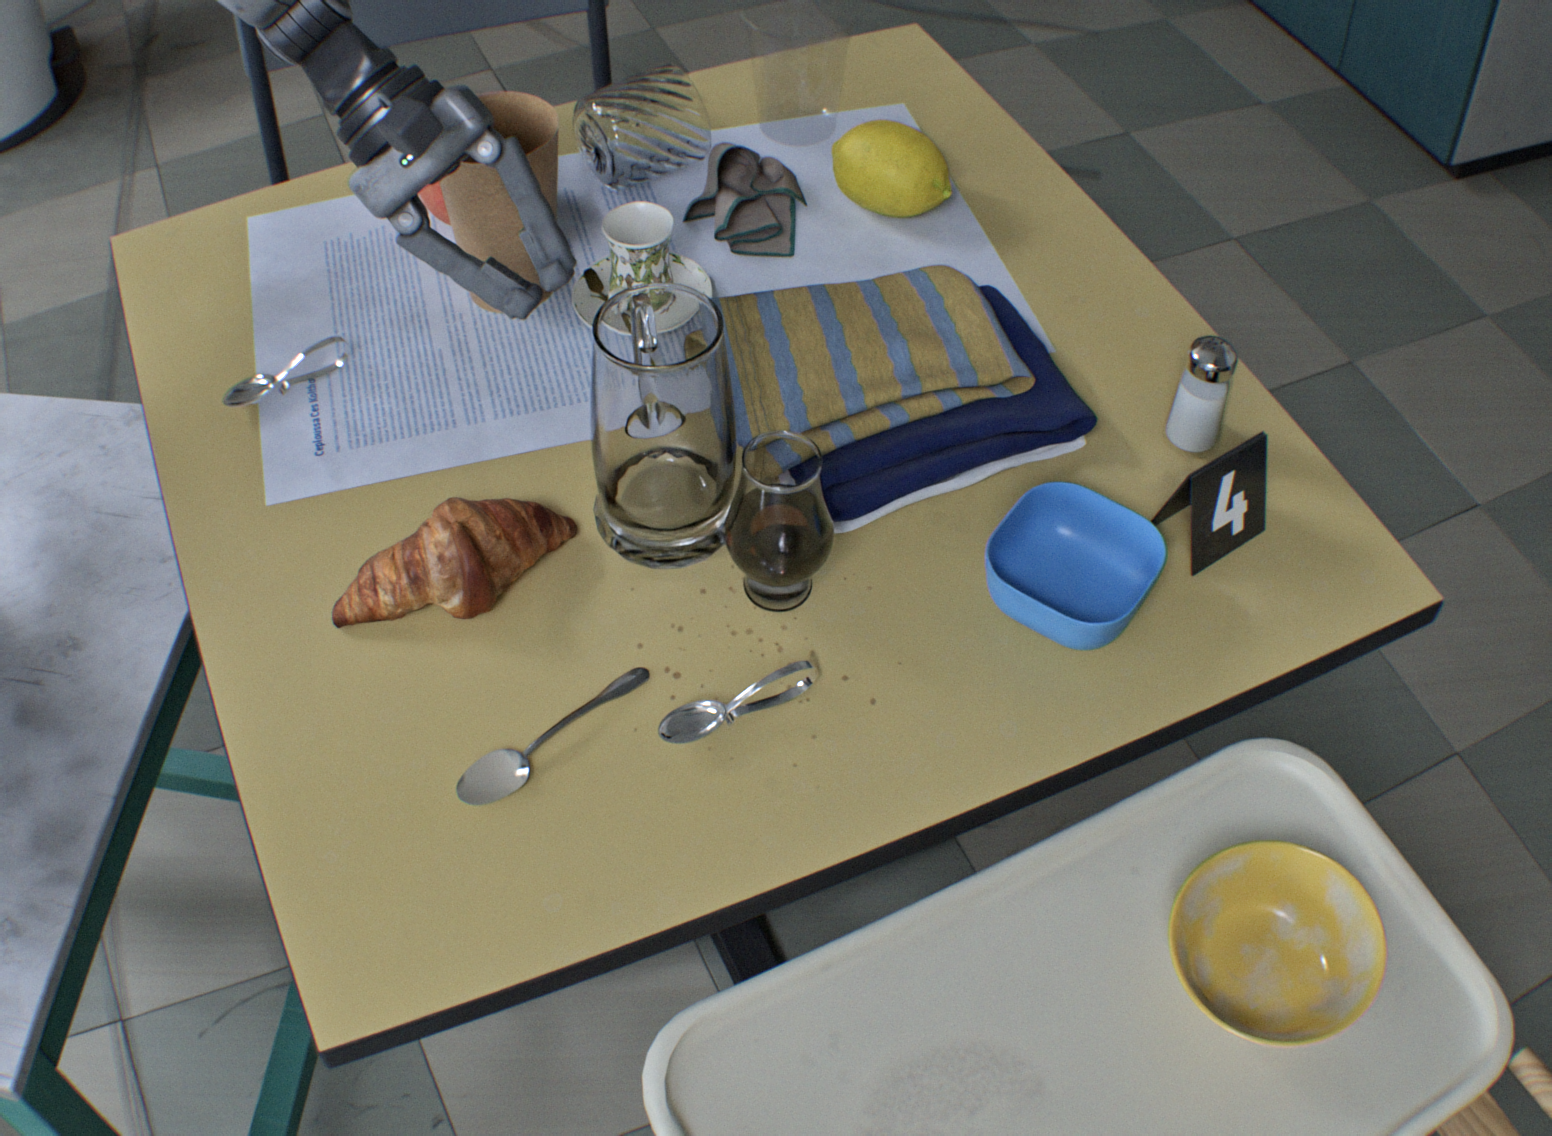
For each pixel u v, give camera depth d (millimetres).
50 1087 847
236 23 1548
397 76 887
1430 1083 761
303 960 821
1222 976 801
